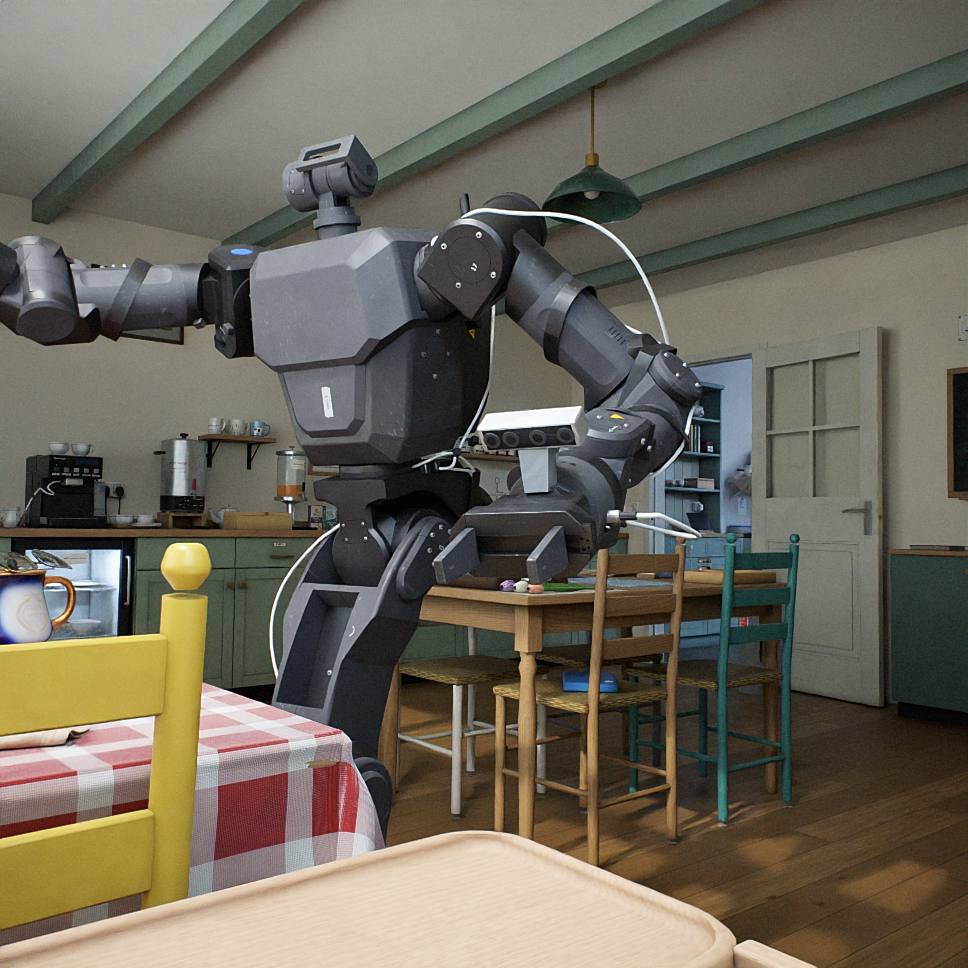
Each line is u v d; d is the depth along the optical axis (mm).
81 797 696
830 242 5217
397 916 505
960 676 4491
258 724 873
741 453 8471
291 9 2730
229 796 769
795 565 3173
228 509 5117
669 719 2791
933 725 4548
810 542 5357
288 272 1201
